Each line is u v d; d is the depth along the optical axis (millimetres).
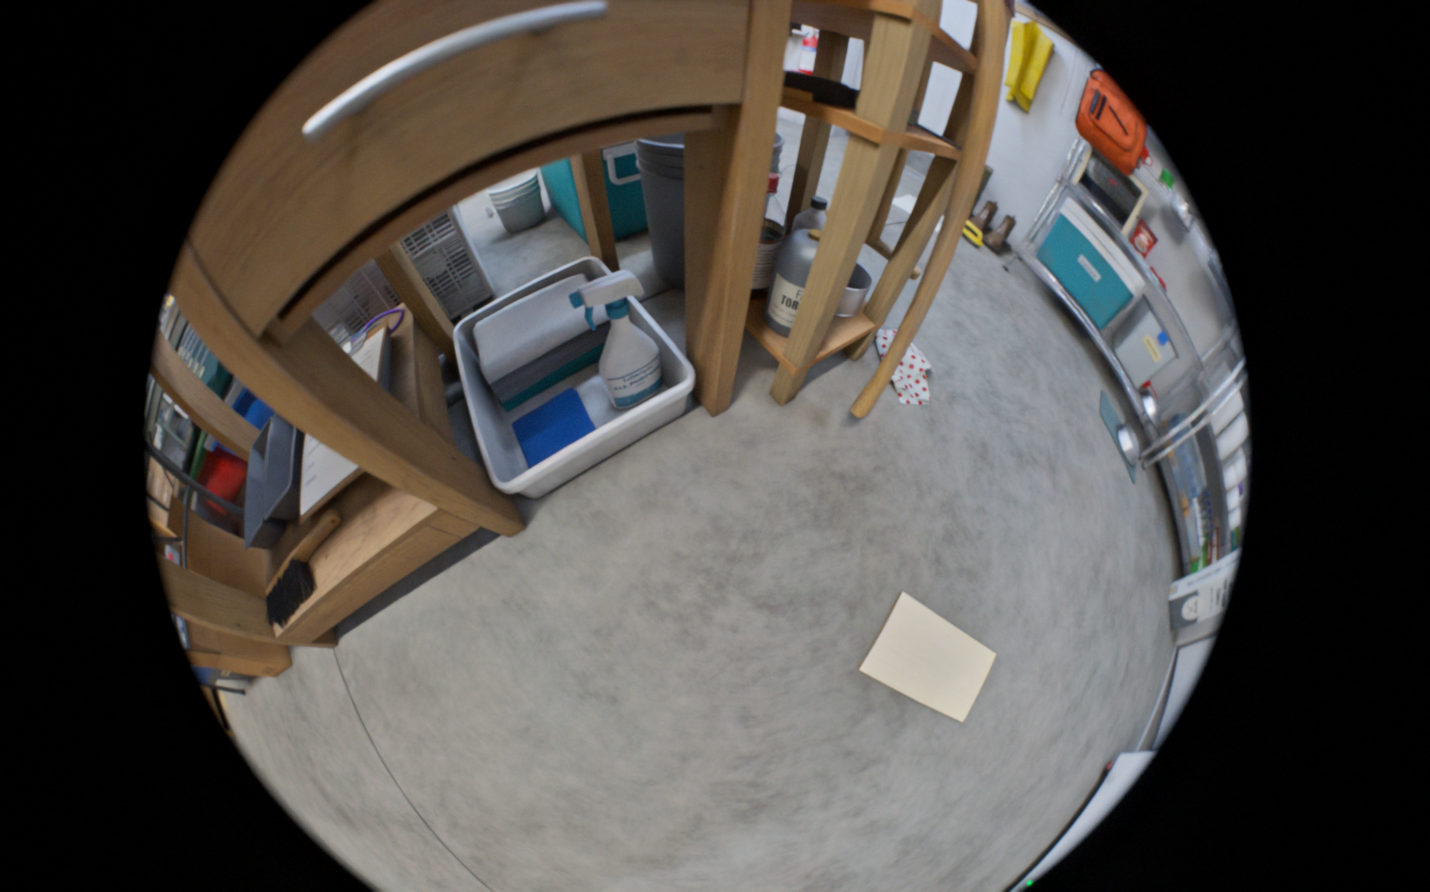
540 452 564
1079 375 757
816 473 577
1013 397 674
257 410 431
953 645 428
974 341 751
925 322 763
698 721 402
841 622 468
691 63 122
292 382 114
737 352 476
